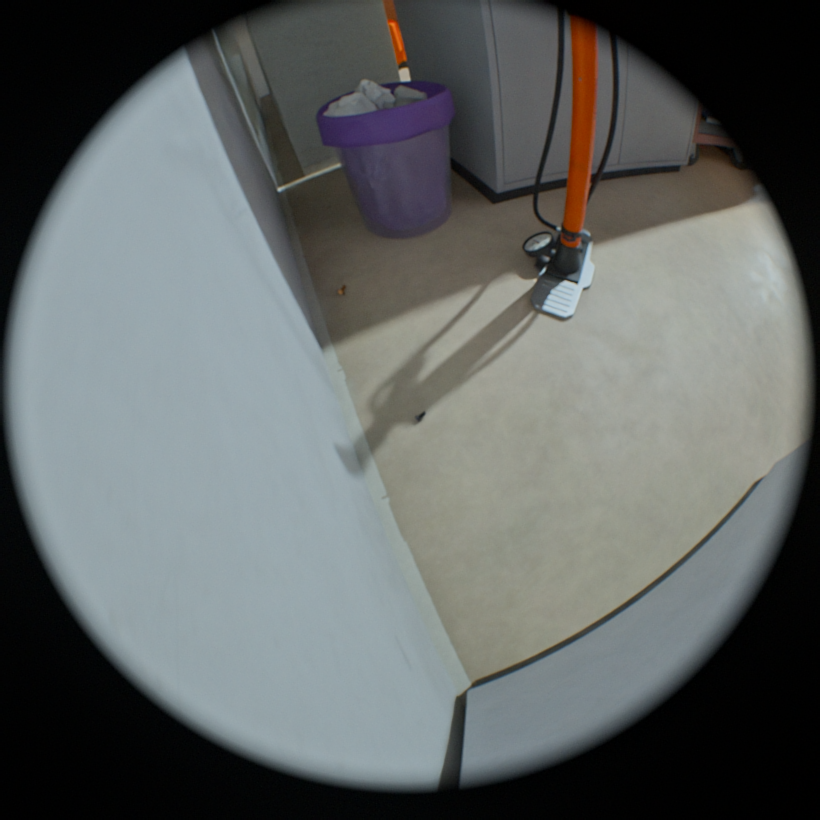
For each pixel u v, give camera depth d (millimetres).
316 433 364
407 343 645
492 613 413
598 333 594
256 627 108
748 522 268
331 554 237
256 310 316
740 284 594
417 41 616
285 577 155
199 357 167
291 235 881
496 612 412
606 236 715
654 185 816
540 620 394
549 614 396
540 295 639
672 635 182
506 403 561
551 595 409
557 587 413
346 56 737
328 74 775
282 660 108
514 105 569
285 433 265
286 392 316
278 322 392
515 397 563
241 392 210
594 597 393
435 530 485
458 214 811
